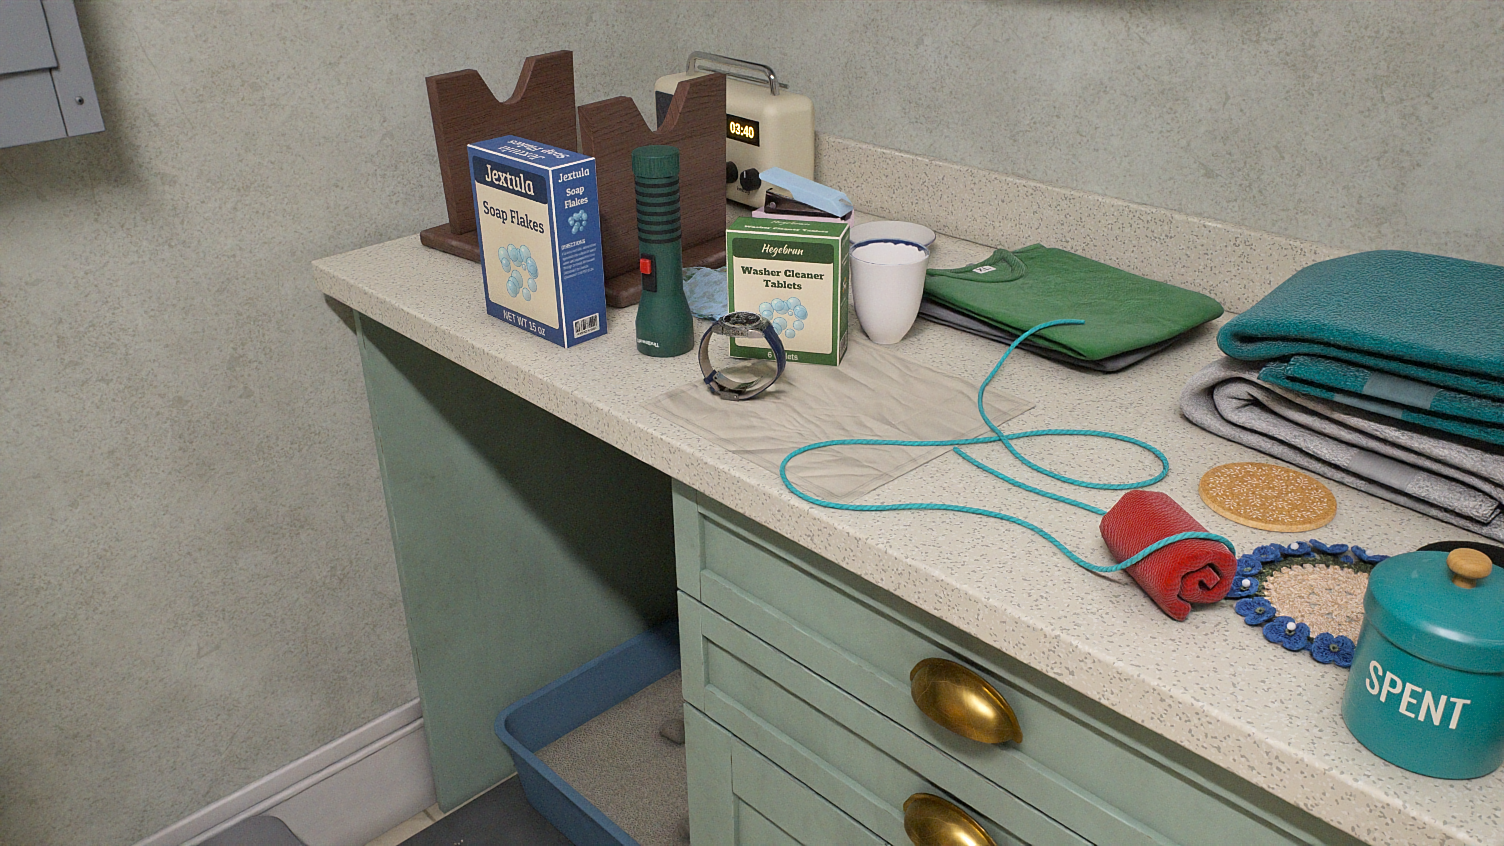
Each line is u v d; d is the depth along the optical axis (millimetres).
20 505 1377
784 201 1510
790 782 1133
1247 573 845
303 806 1758
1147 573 810
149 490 1474
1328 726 720
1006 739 890
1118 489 970
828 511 947
